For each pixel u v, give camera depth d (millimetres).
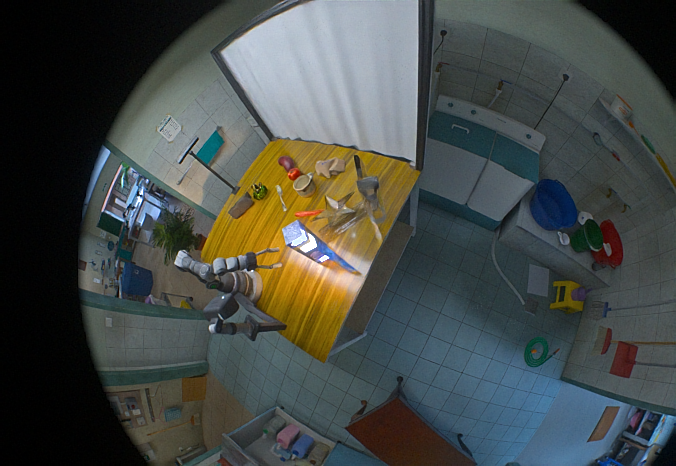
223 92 665
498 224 1510
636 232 872
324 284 758
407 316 1561
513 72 620
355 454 1143
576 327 1432
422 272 1635
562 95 564
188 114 508
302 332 717
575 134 745
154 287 1767
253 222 847
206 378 1411
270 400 1397
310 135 918
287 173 905
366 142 851
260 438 1029
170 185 687
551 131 862
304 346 704
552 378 1338
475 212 1522
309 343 707
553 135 880
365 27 251
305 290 756
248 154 1344
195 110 544
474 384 1401
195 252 1827
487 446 1219
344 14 199
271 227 832
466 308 1553
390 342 1519
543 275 1576
